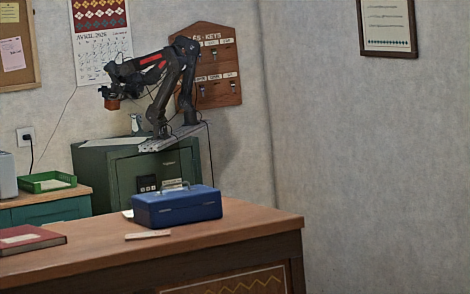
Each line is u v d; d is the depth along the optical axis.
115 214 4.722
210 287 4.292
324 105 6.530
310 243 6.853
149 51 6.705
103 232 4.431
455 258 5.774
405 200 6.041
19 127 6.436
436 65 5.685
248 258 4.327
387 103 6.051
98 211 6.322
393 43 5.917
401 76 5.923
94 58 6.569
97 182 6.277
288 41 6.738
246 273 4.347
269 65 6.946
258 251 4.342
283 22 6.752
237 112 6.954
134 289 4.157
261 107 7.015
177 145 6.293
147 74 6.495
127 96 6.057
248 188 7.018
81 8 6.518
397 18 5.862
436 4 5.622
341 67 6.344
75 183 6.108
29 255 4.188
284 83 6.838
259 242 4.341
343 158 6.450
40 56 6.453
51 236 4.311
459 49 5.531
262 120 7.023
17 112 6.425
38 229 4.446
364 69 6.174
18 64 6.392
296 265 4.412
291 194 6.947
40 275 4.000
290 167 6.914
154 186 6.245
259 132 7.021
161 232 4.303
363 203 6.354
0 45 6.345
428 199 5.883
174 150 6.291
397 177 6.069
